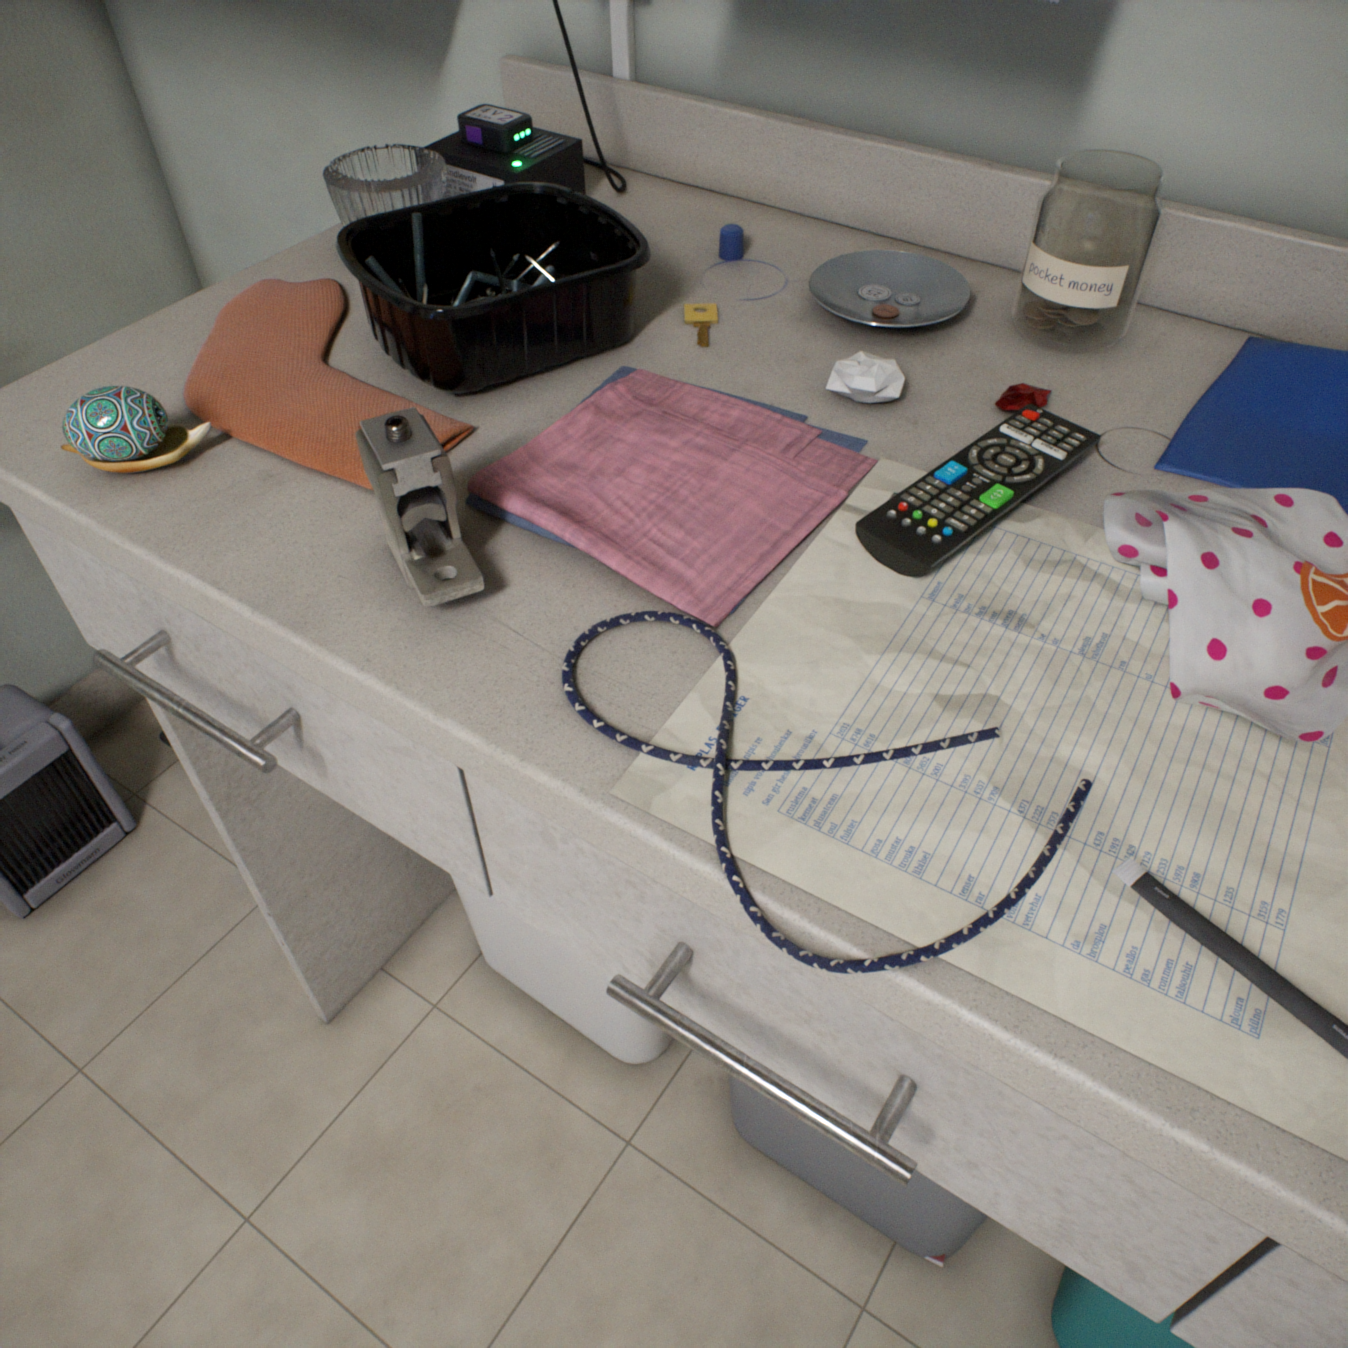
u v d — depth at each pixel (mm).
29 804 1427
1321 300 712
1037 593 563
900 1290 1136
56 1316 1127
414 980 1391
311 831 1162
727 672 518
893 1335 1108
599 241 761
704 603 554
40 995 1381
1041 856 443
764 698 513
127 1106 1280
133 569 616
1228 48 687
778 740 495
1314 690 483
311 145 1232
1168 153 743
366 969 1372
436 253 767
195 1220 1191
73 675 1626
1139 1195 455
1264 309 735
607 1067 1308
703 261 836
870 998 433
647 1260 1159
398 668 531
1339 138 683
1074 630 543
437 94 1081
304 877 1185
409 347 683
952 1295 1133
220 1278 1150
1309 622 522
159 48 1280
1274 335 742
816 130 840
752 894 440
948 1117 511
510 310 667
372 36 1083
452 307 640
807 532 595
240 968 1405
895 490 627
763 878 444
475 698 516
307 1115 1271
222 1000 1374
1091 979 410
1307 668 510
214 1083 1299
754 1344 1103
